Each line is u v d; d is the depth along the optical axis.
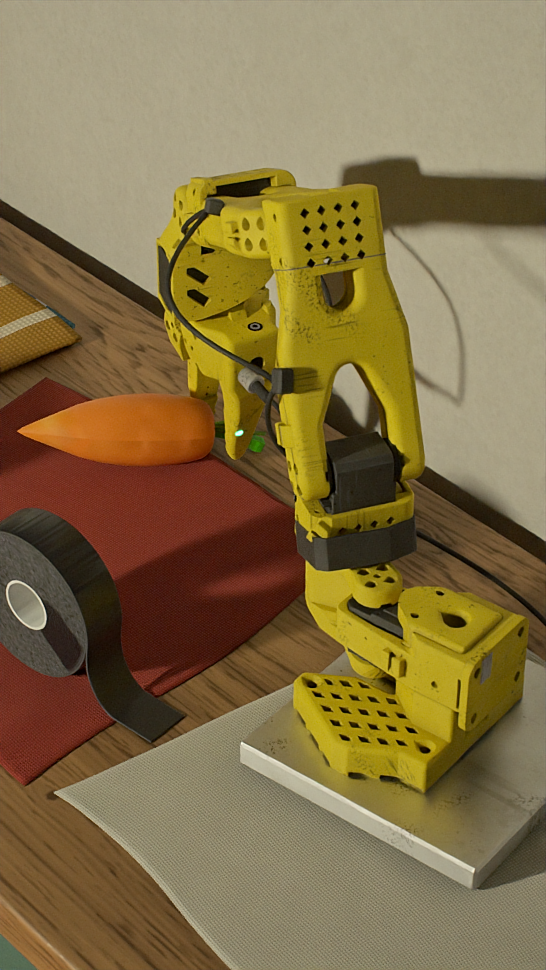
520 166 1.130
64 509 1.247
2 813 1.056
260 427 1.312
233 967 0.979
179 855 1.033
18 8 1.430
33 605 1.128
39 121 1.466
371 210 1.021
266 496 1.256
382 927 0.998
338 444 1.050
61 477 1.271
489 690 1.038
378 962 0.982
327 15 1.198
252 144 1.297
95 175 1.440
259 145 1.292
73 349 1.379
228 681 1.132
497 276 1.178
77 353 1.375
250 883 1.020
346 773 1.055
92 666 1.104
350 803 1.042
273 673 1.137
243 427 1.245
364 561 1.057
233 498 1.255
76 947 0.989
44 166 1.484
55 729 1.101
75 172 1.457
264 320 1.210
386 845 1.039
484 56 1.117
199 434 1.258
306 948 0.988
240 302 1.204
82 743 1.095
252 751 1.070
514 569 1.205
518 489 1.238
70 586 1.079
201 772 1.077
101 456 1.252
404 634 1.044
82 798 1.062
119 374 1.356
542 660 1.143
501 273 1.175
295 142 1.265
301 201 1.010
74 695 1.122
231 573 1.201
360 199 1.019
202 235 1.139
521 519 1.247
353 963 0.981
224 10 1.265
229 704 1.118
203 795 1.065
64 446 1.250
